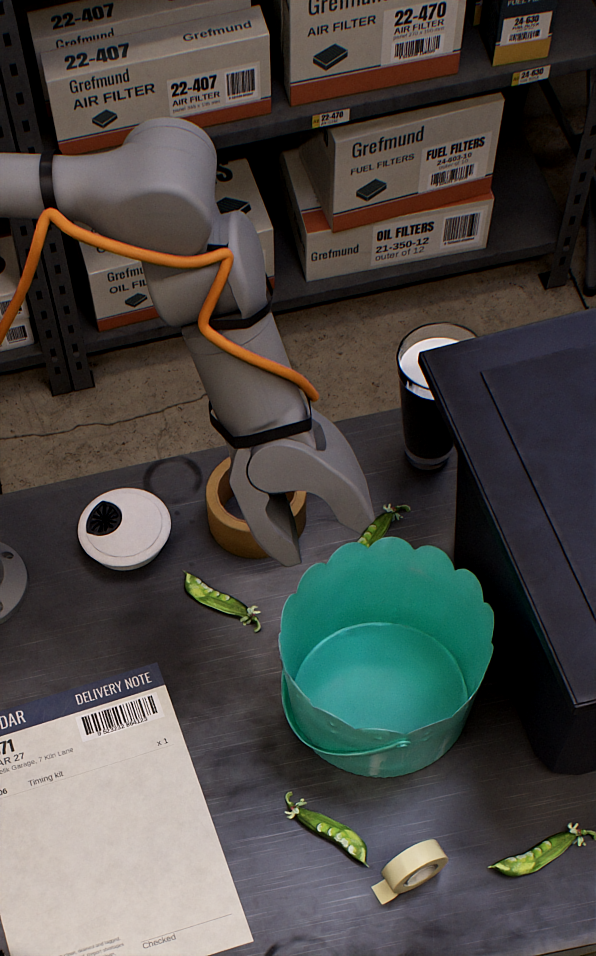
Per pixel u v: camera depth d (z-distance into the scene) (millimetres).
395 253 2407
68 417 2530
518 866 1110
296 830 1161
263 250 2353
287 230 2505
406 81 2067
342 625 1232
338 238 2355
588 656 929
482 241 2408
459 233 2383
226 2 2002
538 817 1138
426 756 1137
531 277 2537
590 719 1021
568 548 965
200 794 1185
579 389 1023
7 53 1877
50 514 1337
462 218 2351
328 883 1137
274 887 1141
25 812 1200
